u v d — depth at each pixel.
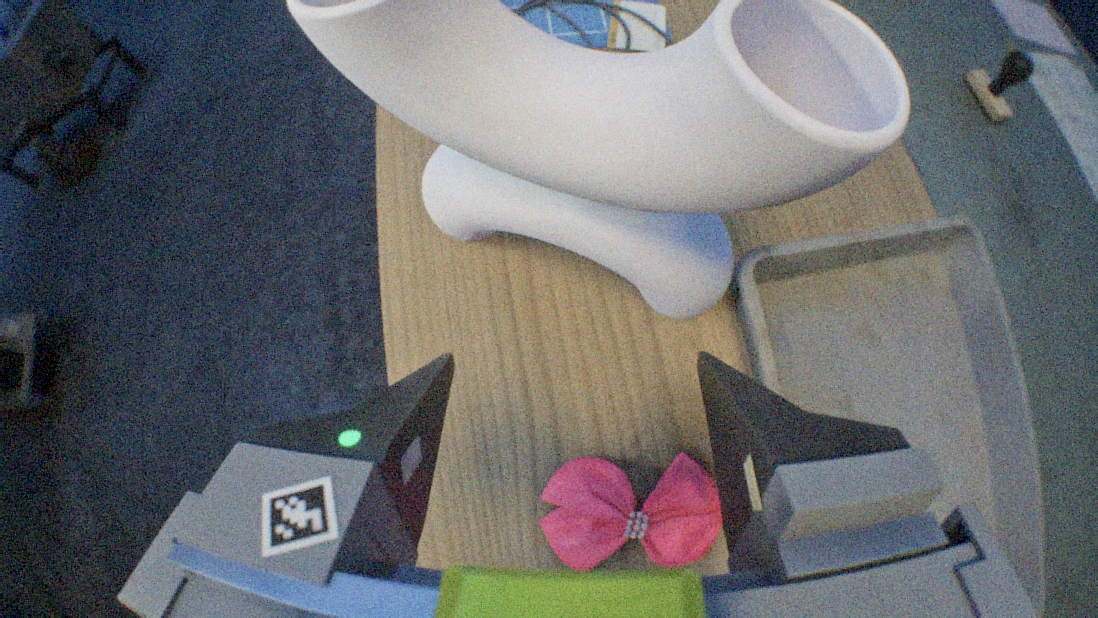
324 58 1.690
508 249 0.300
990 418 0.208
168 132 1.738
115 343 1.439
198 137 1.681
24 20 1.130
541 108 0.148
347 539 0.069
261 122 1.632
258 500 0.073
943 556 0.055
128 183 1.691
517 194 0.210
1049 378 0.214
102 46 1.630
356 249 1.392
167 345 1.396
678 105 0.117
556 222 0.210
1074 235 0.239
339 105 1.588
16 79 1.188
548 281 0.291
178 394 1.335
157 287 1.478
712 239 0.213
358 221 1.421
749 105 0.094
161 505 1.225
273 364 1.319
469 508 0.257
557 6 0.360
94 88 1.541
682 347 0.269
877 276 0.259
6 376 1.158
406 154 0.333
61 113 1.523
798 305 0.262
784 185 0.109
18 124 1.414
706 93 0.105
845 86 0.113
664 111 0.123
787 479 0.069
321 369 1.294
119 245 1.584
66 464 1.318
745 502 0.086
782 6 0.106
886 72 0.094
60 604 1.132
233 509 0.071
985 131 0.281
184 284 1.459
